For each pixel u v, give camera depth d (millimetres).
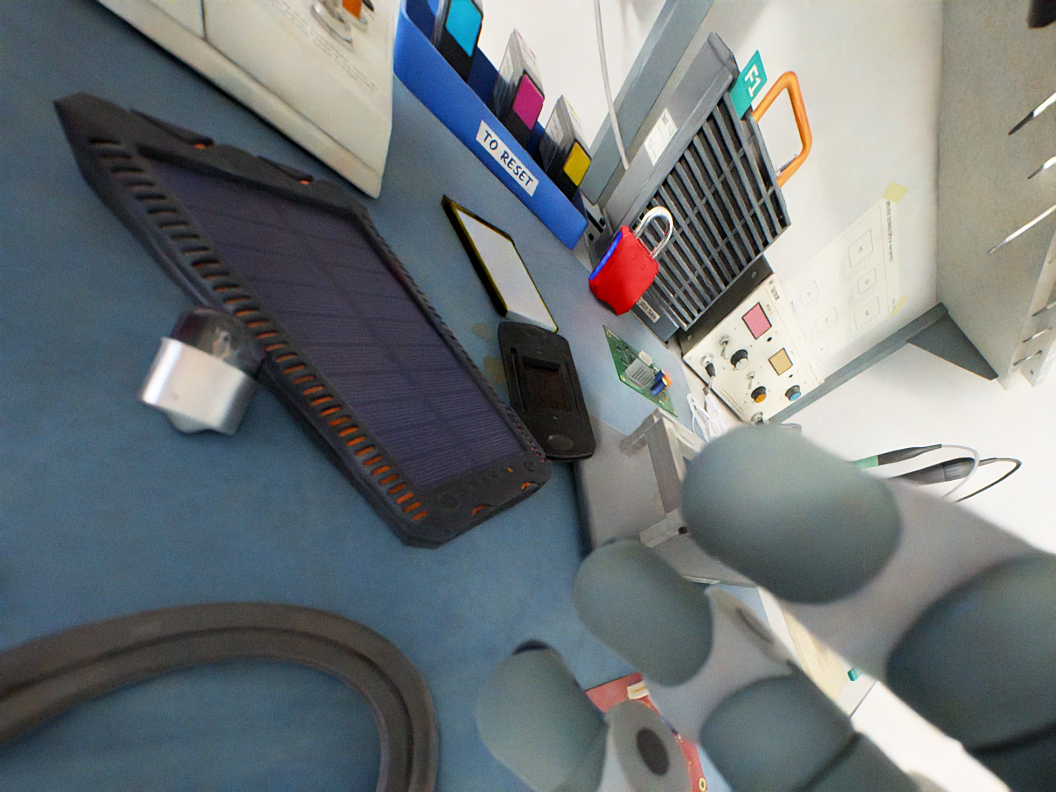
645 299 377
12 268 74
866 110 437
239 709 74
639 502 210
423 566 113
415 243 170
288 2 119
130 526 72
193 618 70
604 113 400
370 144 140
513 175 268
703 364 464
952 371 732
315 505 98
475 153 253
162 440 81
